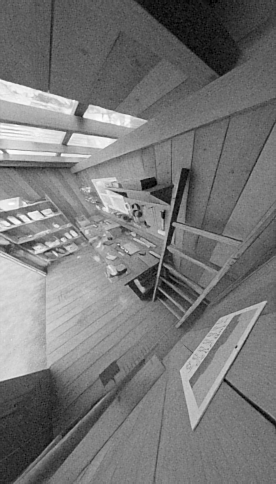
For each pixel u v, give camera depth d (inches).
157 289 49.83
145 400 14.50
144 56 11.43
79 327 53.95
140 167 30.41
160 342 45.07
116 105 18.70
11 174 66.20
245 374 4.33
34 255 91.43
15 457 24.82
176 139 19.73
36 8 7.96
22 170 67.79
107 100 17.44
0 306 70.64
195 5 7.81
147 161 27.37
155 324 50.38
